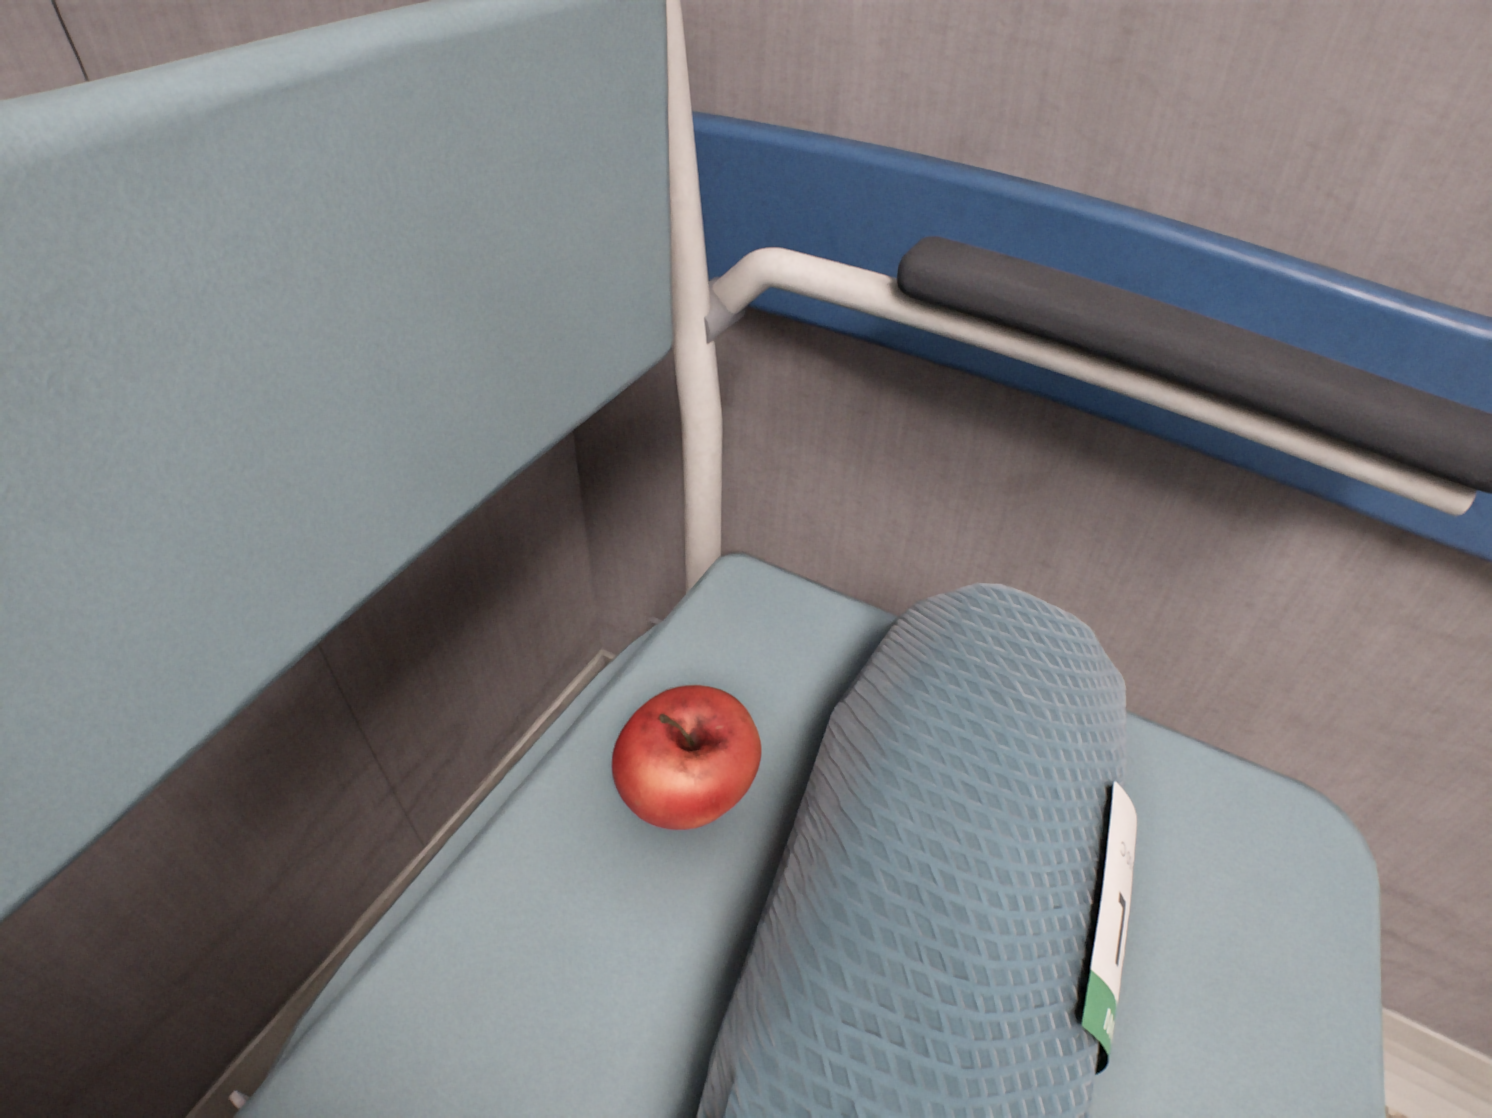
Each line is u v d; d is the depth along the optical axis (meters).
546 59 0.282
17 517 0.178
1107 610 0.606
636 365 0.418
